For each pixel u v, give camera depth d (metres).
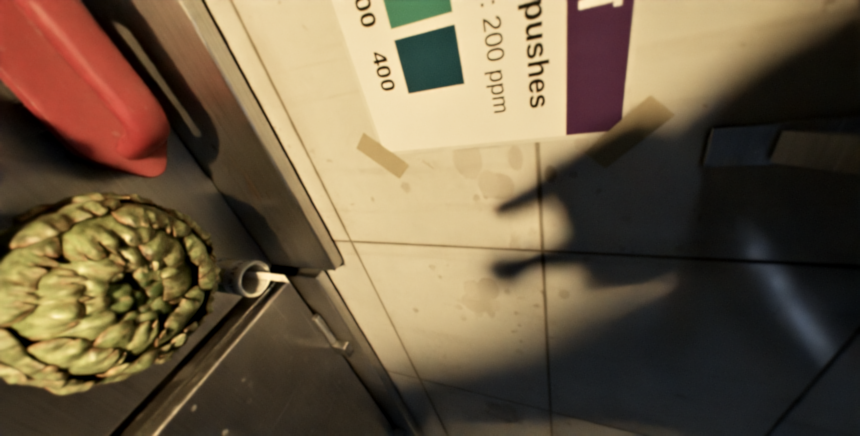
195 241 0.224
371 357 0.484
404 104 0.218
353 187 0.290
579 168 0.207
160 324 0.203
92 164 0.236
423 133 0.227
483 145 0.217
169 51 0.237
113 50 0.189
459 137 0.219
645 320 0.268
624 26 0.153
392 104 0.222
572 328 0.306
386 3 0.183
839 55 0.137
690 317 0.250
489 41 0.177
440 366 0.454
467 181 0.243
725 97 0.159
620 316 0.275
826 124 0.149
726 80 0.155
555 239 0.248
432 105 0.212
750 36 0.143
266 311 0.362
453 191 0.254
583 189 0.215
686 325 0.256
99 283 0.173
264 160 0.276
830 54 0.138
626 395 0.342
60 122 0.201
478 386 0.451
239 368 0.332
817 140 0.147
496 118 0.202
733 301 0.228
